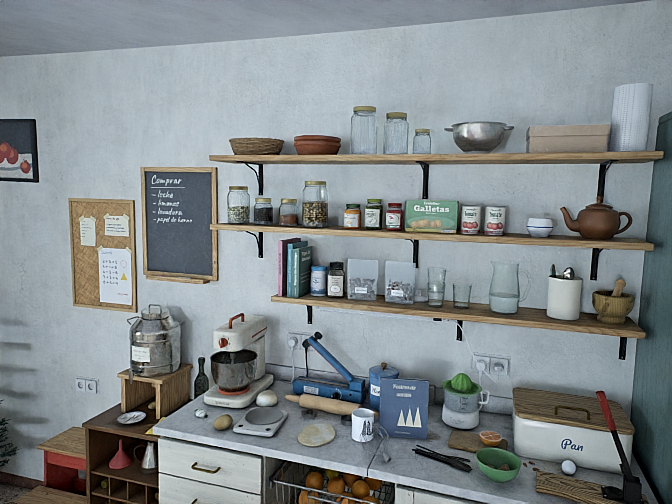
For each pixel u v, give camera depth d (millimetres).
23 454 3019
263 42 2264
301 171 2271
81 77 2604
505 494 1526
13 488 3035
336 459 1695
